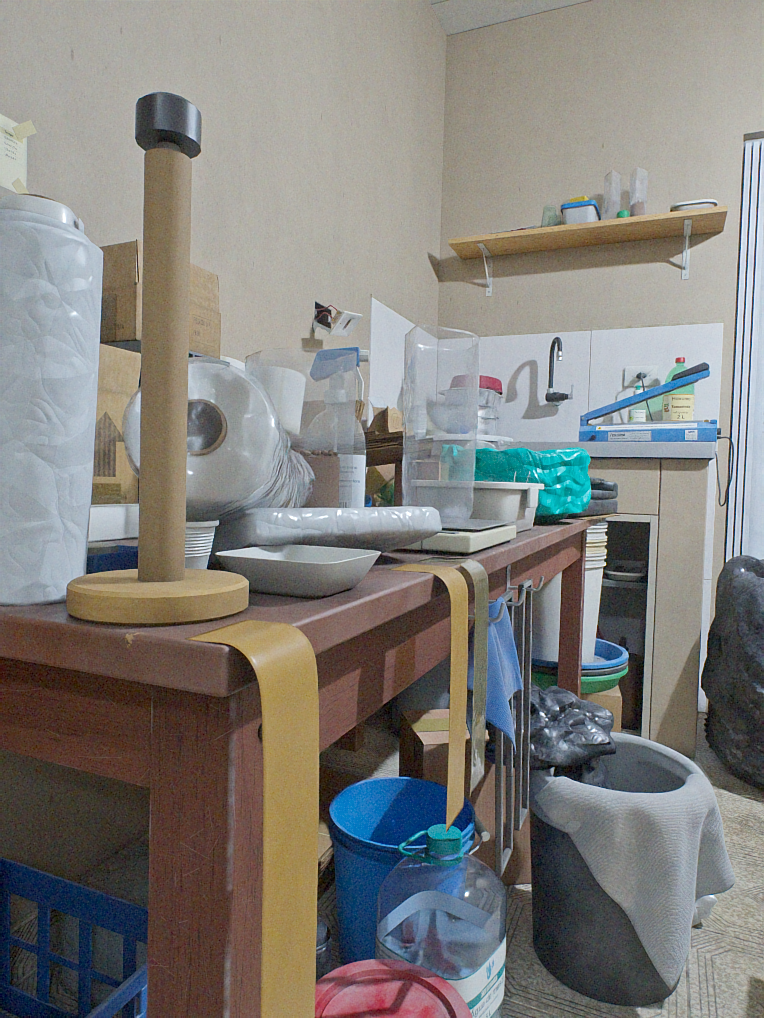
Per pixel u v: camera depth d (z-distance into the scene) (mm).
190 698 354
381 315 2310
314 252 1881
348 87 2029
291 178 1755
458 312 2834
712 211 2272
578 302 2642
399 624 576
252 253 1608
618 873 1018
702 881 1070
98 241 1181
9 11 1010
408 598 478
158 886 365
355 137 2086
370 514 541
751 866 1477
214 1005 352
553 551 1340
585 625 1945
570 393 2598
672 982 1002
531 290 2713
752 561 2053
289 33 1718
